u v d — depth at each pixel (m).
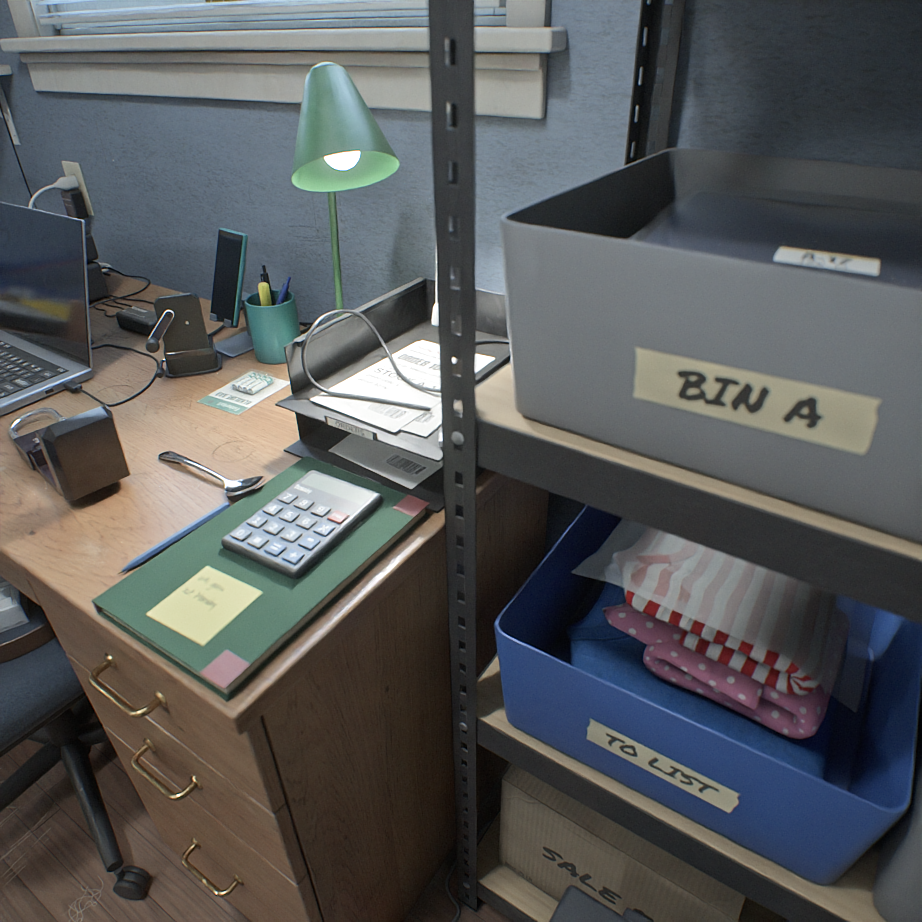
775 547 0.479
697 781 0.660
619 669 0.785
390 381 0.889
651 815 0.713
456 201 0.489
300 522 0.718
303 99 0.804
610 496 0.541
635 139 0.775
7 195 1.722
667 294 0.444
